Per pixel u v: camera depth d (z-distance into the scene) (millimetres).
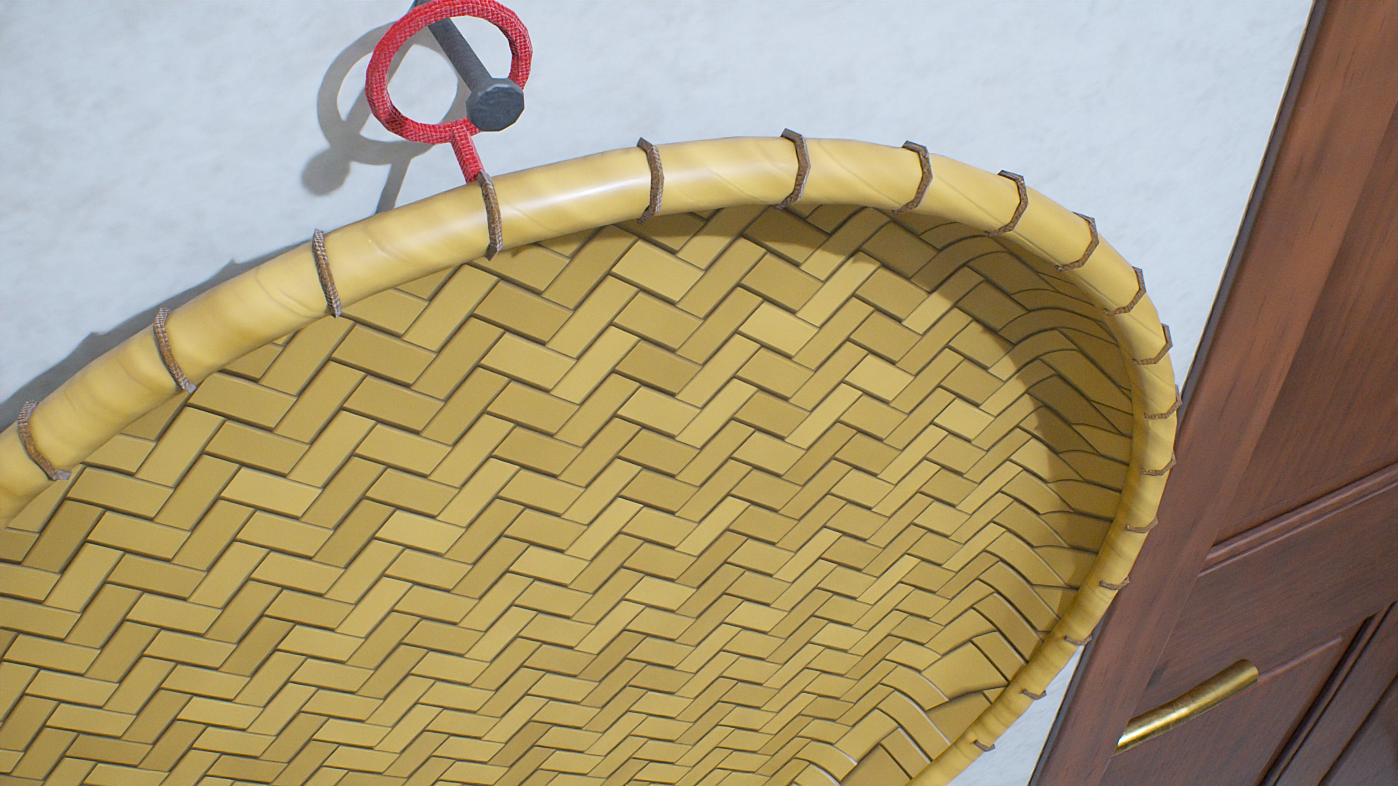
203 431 310
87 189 262
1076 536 481
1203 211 420
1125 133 380
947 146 355
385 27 267
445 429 342
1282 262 447
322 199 288
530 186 264
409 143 288
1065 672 616
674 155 275
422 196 298
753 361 372
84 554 319
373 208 295
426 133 269
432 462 348
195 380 257
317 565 356
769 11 303
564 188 266
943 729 539
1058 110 362
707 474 397
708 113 316
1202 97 383
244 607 355
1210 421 500
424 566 374
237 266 290
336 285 256
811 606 471
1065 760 677
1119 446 440
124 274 279
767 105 321
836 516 439
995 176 318
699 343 359
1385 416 862
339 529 350
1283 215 429
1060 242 335
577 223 269
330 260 255
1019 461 461
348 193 290
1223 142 401
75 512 309
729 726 506
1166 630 617
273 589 355
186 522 326
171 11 245
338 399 320
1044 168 376
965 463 450
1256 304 458
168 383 253
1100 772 713
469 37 276
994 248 371
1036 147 369
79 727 360
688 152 276
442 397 334
